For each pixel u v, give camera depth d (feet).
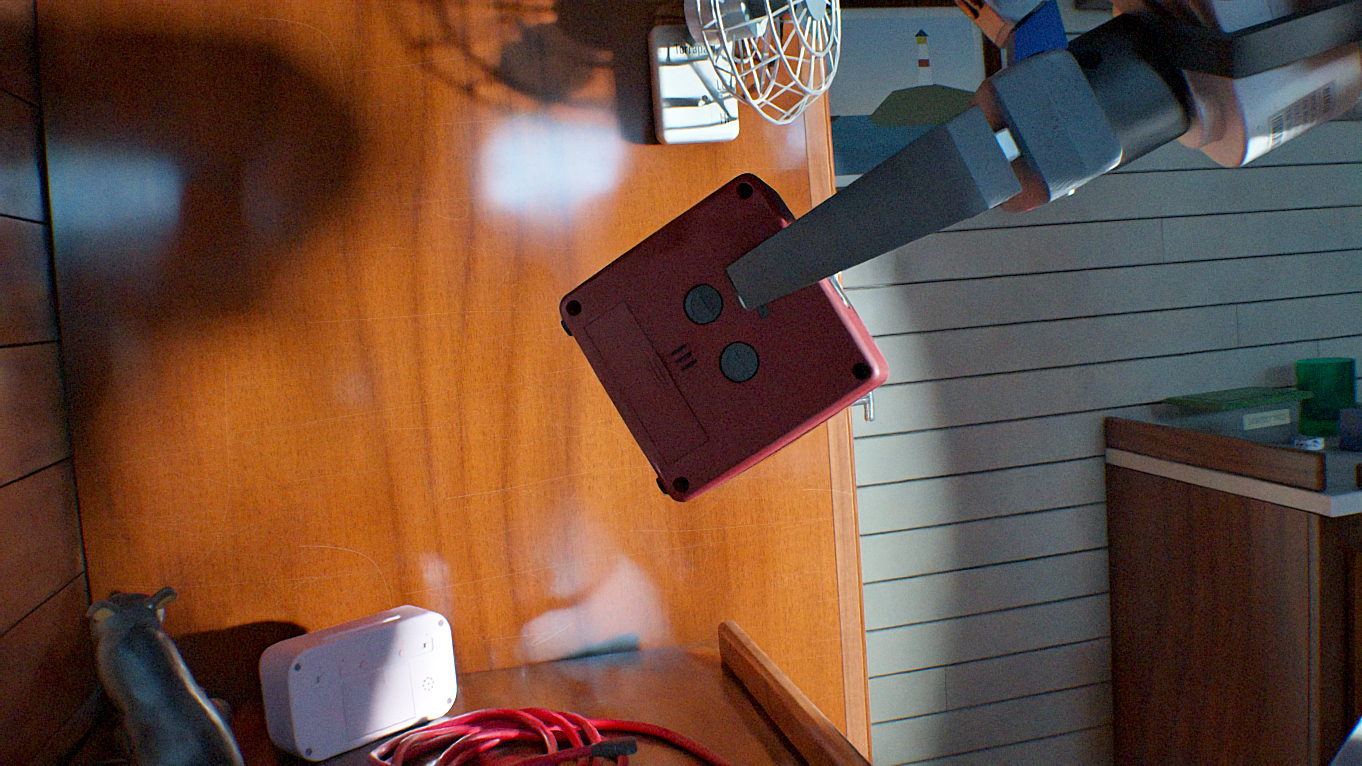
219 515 2.893
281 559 2.927
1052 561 5.630
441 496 2.997
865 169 5.324
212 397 2.878
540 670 2.989
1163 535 5.198
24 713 2.316
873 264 5.388
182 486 2.873
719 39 2.767
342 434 2.943
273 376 2.905
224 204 2.863
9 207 2.521
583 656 3.085
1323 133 5.835
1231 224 5.745
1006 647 5.606
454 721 2.585
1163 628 5.244
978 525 5.546
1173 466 5.083
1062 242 5.566
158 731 2.125
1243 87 1.208
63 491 2.736
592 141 3.030
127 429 2.842
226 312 2.876
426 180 2.955
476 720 2.586
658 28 2.967
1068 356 5.597
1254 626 4.589
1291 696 4.379
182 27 2.823
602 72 3.027
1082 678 5.695
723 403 1.365
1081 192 5.574
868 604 5.457
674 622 3.127
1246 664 4.653
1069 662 5.676
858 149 5.314
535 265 3.016
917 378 5.453
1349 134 5.868
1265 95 1.214
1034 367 5.565
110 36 2.791
